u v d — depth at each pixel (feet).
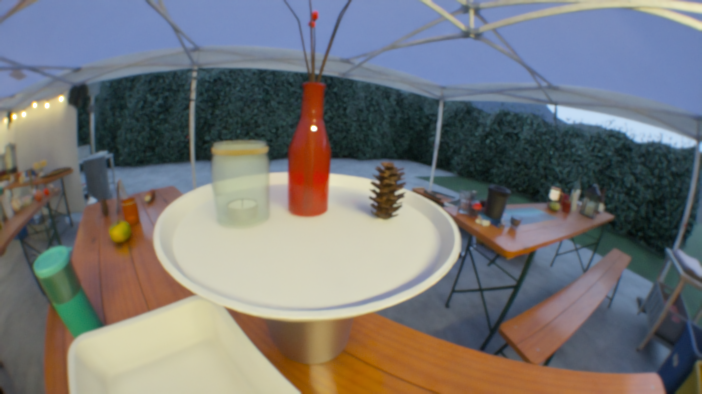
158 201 2.770
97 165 6.222
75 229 4.396
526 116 15.495
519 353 1.802
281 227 0.839
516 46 5.500
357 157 26.070
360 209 1.108
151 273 1.336
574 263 6.015
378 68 9.774
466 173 22.333
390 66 9.787
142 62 5.208
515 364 0.886
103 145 13.055
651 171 5.777
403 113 28.220
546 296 4.555
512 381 0.777
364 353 1.086
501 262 6.513
